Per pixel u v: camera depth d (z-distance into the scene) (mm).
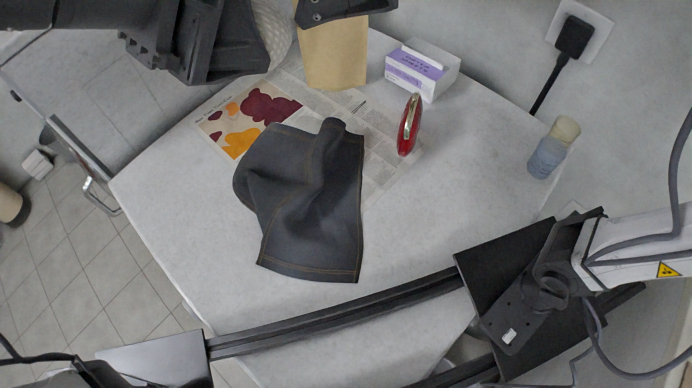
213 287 488
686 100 448
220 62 205
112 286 1479
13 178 1744
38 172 1802
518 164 575
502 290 433
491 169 571
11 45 330
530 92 731
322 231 521
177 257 512
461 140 603
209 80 189
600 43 514
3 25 102
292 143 607
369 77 691
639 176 632
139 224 544
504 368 383
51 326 1367
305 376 424
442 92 662
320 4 202
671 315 525
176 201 563
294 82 692
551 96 693
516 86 750
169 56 168
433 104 648
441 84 628
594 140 676
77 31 400
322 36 566
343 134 594
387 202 547
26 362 200
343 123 553
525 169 569
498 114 634
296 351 441
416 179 566
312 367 430
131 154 634
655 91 488
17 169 1741
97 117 520
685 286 530
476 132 612
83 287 1475
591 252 269
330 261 499
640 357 541
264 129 629
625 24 454
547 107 722
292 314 467
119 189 582
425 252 504
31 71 375
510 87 766
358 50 597
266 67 247
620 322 706
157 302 1442
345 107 649
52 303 1428
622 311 730
